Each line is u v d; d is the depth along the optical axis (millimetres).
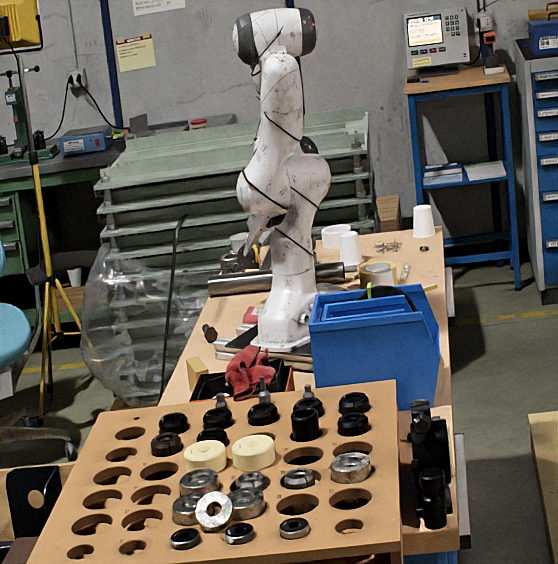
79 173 6410
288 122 3151
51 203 7044
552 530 3974
